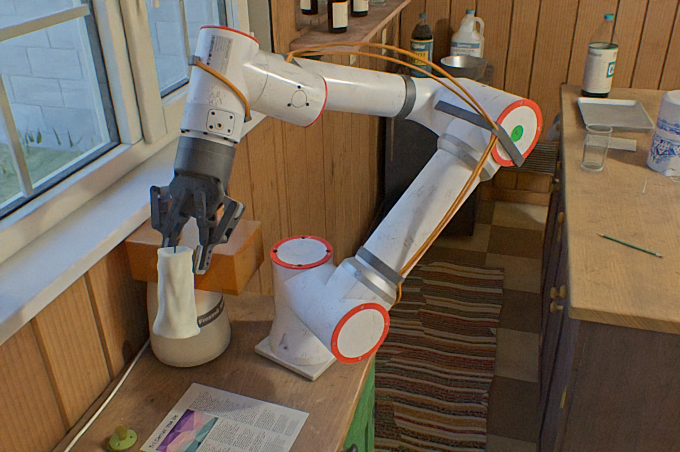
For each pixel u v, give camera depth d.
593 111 2.363
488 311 2.793
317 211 2.367
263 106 0.856
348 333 1.032
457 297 2.895
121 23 1.228
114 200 1.201
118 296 1.188
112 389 1.178
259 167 1.774
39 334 0.996
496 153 1.048
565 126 2.240
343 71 1.033
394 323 2.736
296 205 2.122
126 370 1.223
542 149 3.530
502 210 3.646
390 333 2.675
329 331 1.024
